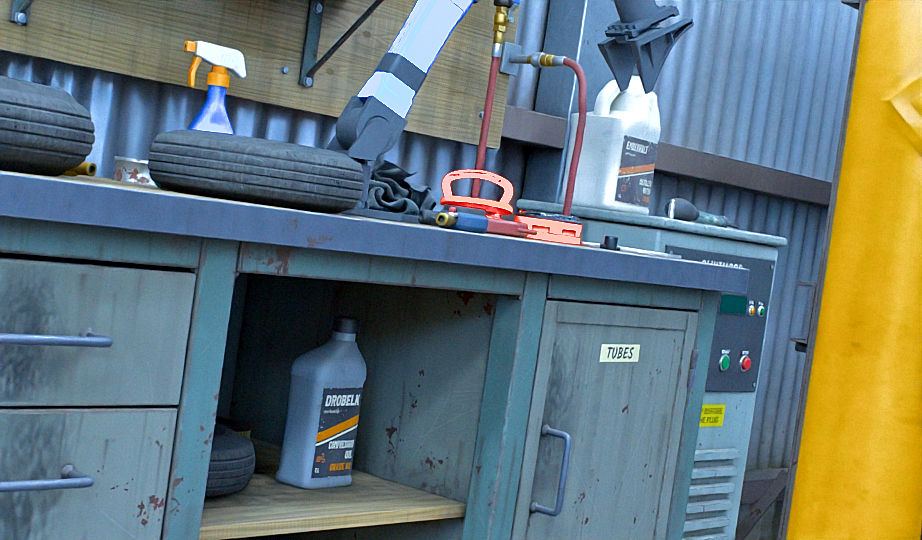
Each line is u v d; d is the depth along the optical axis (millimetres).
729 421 3080
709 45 3706
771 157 4006
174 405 1607
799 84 4061
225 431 1947
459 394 2116
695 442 2405
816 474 912
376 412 2219
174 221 1518
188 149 1687
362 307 2251
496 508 2034
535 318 2042
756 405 4145
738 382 3078
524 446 2068
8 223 1409
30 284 1438
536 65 2885
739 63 3823
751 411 3144
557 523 2154
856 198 908
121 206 1467
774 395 4204
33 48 2143
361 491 2064
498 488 2032
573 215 2920
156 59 2307
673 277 2234
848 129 928
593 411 2184
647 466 2314
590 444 2189
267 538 2355
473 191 2837
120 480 1551
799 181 3928
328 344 2066
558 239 2225
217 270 1608
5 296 1419
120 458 1547
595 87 3197
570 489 2167
